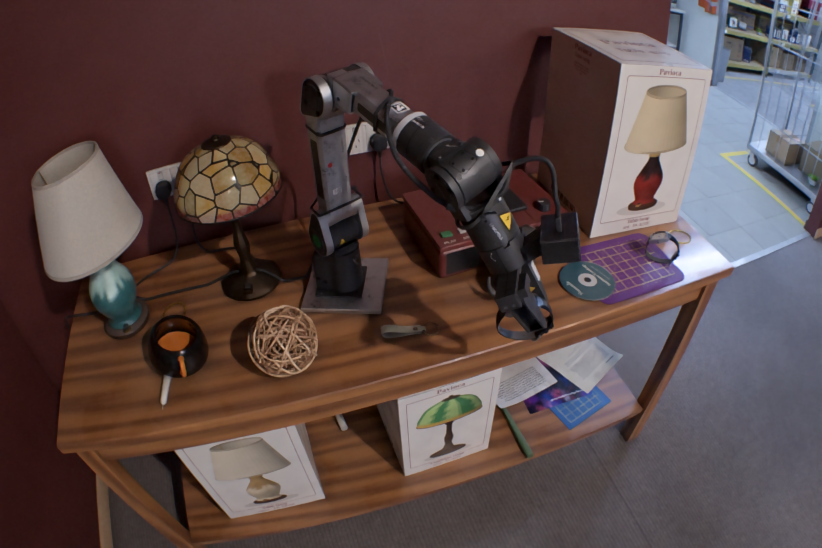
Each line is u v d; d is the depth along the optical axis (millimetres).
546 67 1146
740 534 1169
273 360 750
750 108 4070
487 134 1220
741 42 4944
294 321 768
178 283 1002
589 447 1517
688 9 4320
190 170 768
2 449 794
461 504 1389
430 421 1130
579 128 1038
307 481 1132
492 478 1453
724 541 1166
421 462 1248
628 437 1503
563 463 1479
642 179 1030
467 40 1042
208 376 816
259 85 955
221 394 788
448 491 1424
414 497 1228
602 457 1484
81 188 651
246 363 841
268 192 823
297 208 1175
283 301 959
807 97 4973
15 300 991
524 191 1088
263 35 889
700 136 3363
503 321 912
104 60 774
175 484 1396
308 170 1122
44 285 1014
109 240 714
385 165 1183
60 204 631
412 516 1362
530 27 1063
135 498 860
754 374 1677
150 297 958
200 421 744
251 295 956
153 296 961
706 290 1069
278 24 885
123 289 832
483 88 1134
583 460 1482
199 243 1063
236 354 856
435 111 1134
